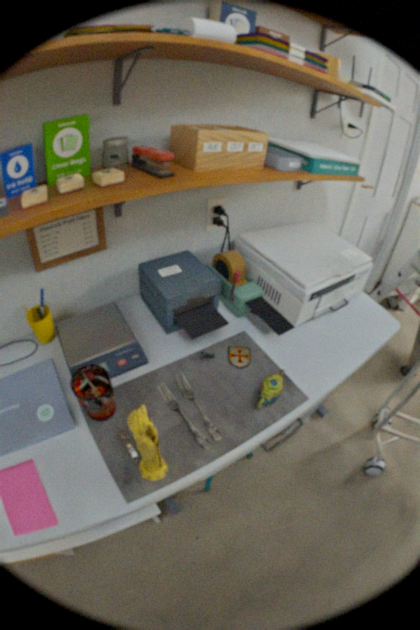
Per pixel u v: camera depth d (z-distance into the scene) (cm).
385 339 88.0
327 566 84.7
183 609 69.6
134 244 82.4
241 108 69.3
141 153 54.4
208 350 79.0
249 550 93.6
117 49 32.0
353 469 122.6
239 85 63.1
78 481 49.4
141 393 67.4
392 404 152.2
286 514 106.7
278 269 85.4
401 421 142.9
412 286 192.8
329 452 130.4
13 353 70.6
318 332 87.7
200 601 73.5
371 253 206.7
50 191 48.5
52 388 62.8
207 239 97.2
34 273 68.1
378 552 85.5
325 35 55.9
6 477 44.6
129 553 87.9
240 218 99.2
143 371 72.3
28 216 39.7
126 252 82.5
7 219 39.3
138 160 57.9
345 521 101.7
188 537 97.2
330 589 74.7
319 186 110.8
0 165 44.8
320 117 85.1
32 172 46.9
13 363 68.2
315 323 90.6
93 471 51.8
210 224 92.9
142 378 70.5
